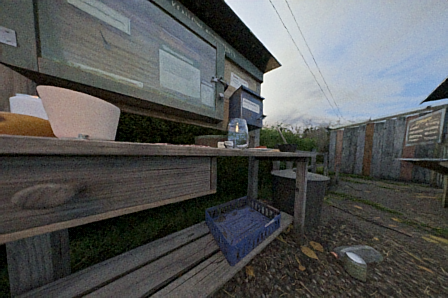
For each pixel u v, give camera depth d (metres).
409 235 0.683
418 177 2.061
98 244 0.582
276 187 0.919
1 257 0.484
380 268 0.486
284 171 0.932
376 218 0.882
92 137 0.156
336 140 3.050
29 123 0.145
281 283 0.424
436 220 0.863
